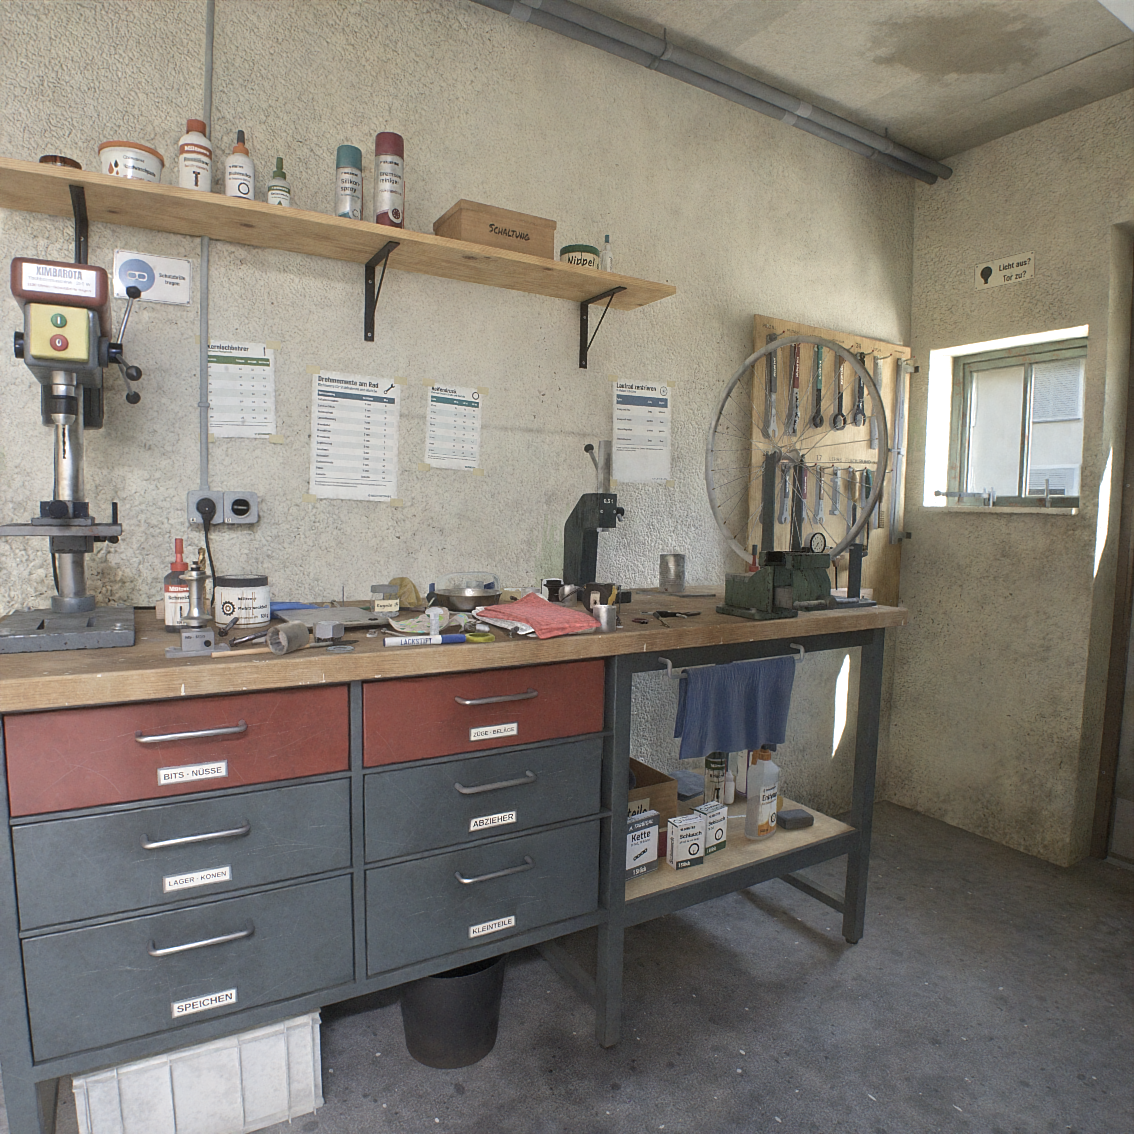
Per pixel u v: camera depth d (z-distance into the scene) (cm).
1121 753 238.1
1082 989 172.4
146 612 152.9
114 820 103.6
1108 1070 145.0
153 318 154.6
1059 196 232.3
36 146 140.9
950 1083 143.4
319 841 119.0
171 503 159.4
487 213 169.1
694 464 232.1
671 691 234.3
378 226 155.1
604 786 150.6
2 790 96.3
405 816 126.2
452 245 163.7
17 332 117.5
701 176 225.0
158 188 133.8
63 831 100.3
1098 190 221.8
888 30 193.6
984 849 250.4
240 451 165.7
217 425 162.2
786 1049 154.2
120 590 155.5
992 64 205.7
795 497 201.8
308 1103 133.2
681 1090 142.6
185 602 130.2
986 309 255.5
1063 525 235.9
